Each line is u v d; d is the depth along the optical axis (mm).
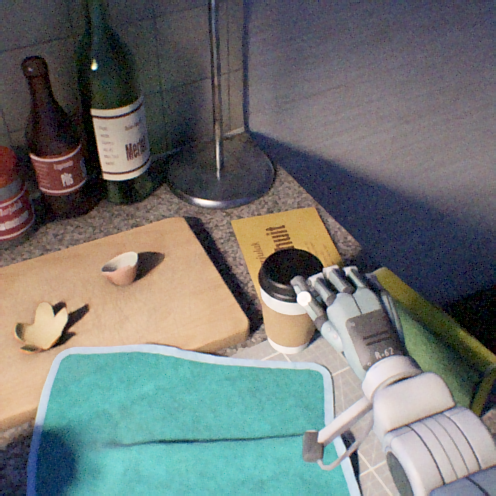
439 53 1122
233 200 864
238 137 988
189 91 912
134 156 827
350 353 493
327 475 592
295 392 658
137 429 632
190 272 755
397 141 1209
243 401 651
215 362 683
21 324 683
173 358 669
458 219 1477
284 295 620
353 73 1053
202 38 872
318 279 529
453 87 1194
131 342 683
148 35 832
